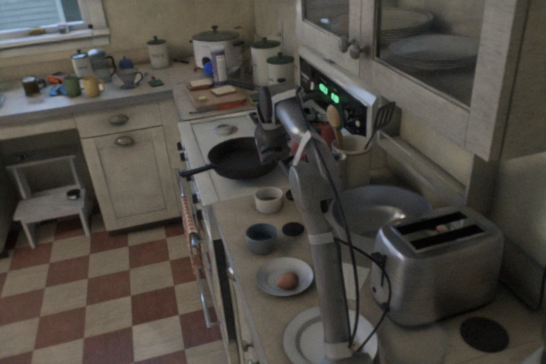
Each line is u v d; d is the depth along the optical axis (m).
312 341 1.054
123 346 2.276
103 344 2.296
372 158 1.689
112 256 2.890
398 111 1.564
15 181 3.280
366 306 1.140
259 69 2.537
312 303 1.161
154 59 2.977
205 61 2.843
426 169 1.399
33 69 2.987
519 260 1.132
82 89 2.682
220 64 2.487
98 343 2.303
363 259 1.289
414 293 1.016
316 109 2.128
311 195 0.778
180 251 2.886
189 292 2.569
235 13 3.174
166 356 2.207
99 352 2.255
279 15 2.669
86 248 2.978
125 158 2.783
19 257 2.945
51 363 2.218
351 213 1.391
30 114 2.503
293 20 2.452
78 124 2.614
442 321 1.083
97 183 2.799
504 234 1.194
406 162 1.445
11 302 2.597
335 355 0.823
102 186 2.816
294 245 1.363
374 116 1.612
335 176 0.780
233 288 1.693
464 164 1.298
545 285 1.066
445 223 1.123
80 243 3.029
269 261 1.283
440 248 1.006
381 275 1.076
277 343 1.062
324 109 2.024
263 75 2.545
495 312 1.095
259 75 2.554
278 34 2.691
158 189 2.930
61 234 3.131
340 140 1.573
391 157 1.661
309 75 2.125
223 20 3.174
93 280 2.709
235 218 1.503
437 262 0.990
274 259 1.288
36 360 2.239
